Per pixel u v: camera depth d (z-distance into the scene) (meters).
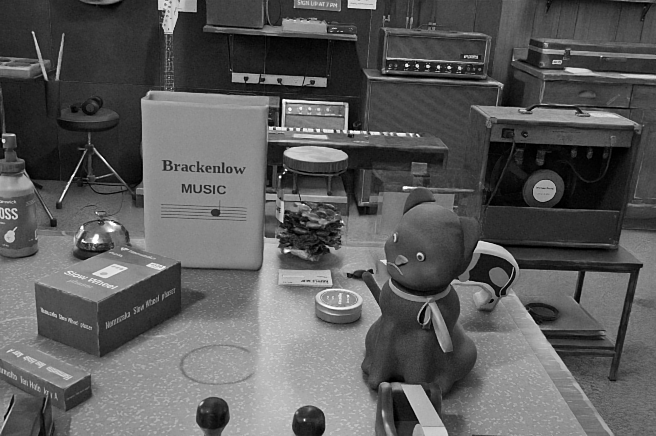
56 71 3.751
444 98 3.927
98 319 0.780
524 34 4.309
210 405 0.595
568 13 4.284
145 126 0.965
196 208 1.008
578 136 2.404
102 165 4.427
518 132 2.388
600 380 2.604
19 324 0.856
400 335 0.757
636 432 2.317
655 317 3.129
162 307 0.876
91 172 4.121
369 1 4.191
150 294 0.850
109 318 0.796
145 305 0.846
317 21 4.049
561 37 4.328
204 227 1.017
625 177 2.455
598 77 3.830
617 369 2.588
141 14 4.149
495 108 2.527
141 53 4.220
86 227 1.052
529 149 2.602
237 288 0.986
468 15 4.254
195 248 1.028
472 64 3.946
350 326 0.901
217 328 0.875
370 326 0.905
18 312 0.884
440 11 4.237
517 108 2.554
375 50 4.290
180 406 0.719
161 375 0.770
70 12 4.125
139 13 4.147
